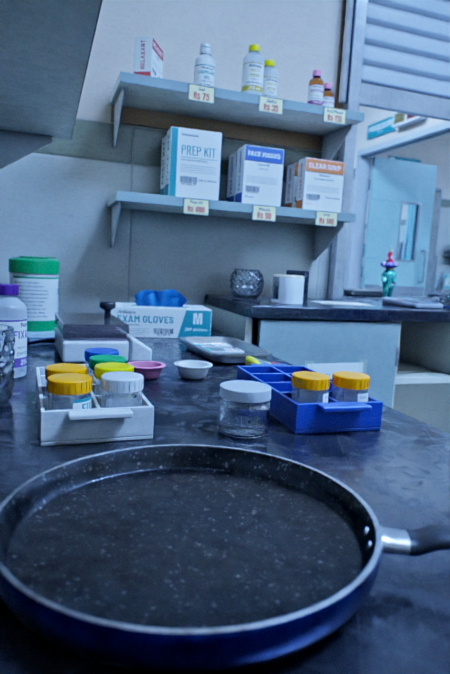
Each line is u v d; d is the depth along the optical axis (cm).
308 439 56.3
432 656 25.2
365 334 133.9
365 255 497.5
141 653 21.8
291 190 153.1
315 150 163.3
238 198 141.0
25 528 33.1
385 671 24.1
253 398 54.4
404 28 164.1
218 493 39.8
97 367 57.9
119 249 147.9
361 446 55.0
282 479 41.6
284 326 126.3
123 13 140.1
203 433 56.3
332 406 57.2
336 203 148.1
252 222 159.4
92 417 49.5
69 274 144.5
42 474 36.9
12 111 90.0
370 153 473.4
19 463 45.5
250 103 133.9
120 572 29.2
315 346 129.8
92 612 25.5
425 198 508.2
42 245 141.3
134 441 52.6
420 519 39.2
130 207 142.0
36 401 65.0
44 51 62.6
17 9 52.2
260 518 36.2
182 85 127.2
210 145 133.7
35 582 27.7
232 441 54.3
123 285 149.7
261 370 78.2
